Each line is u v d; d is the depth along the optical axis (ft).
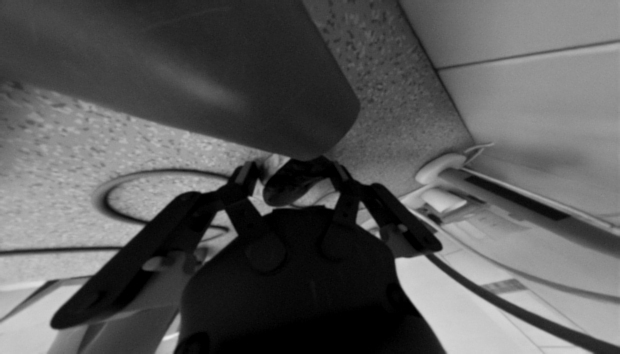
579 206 0.806
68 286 0.791
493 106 0.377
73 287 0.810
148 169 0.343
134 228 0.485
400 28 0.268
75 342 0.879
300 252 0.180
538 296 1.516
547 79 0.247
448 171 0.647
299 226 0.213
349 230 0.191
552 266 1.506
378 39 0.272
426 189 1.037
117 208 0.404
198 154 0.348
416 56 0.313
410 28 0.273
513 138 0.476
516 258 1.695
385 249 0.197
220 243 0.744
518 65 0.248
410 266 3.689
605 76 0.204
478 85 0.335
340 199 0.252
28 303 0.947
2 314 2.395
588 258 1.379
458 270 2.816
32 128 0.237
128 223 0.437
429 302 3.178
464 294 2.816
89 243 0.481
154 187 0.385
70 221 0.395
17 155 0.258
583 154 0.382
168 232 0.181
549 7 0.169
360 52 0.280
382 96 0.363
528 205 0.446
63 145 0.265
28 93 0.209
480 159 0.888
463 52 0.275
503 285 2.354
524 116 0.356
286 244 0.184
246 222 0.191
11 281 0.522
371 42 0.272
